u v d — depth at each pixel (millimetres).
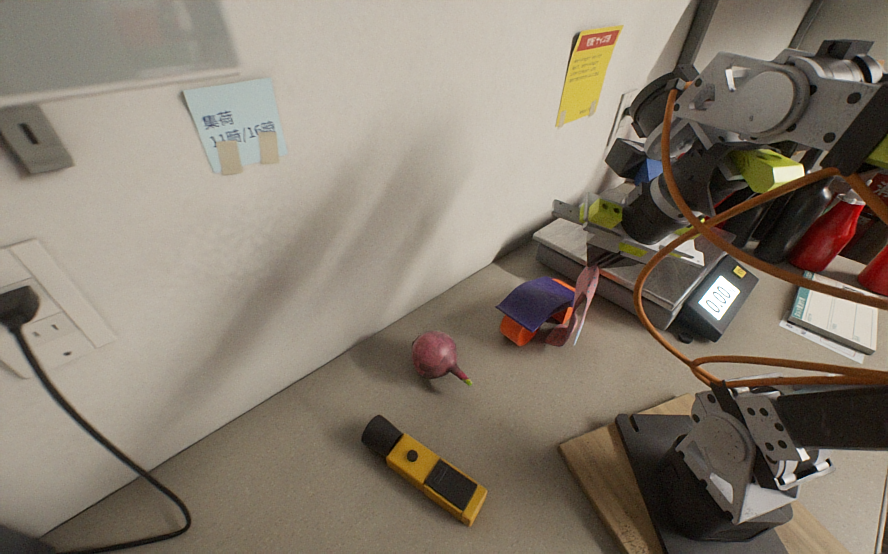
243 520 432
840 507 450
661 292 634
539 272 790
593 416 537
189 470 473
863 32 1608
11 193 275
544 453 495
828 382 260
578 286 576
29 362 270
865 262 1684
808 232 782
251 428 517
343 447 498
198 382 461
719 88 300
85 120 282
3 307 279
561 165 819
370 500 449
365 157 467
